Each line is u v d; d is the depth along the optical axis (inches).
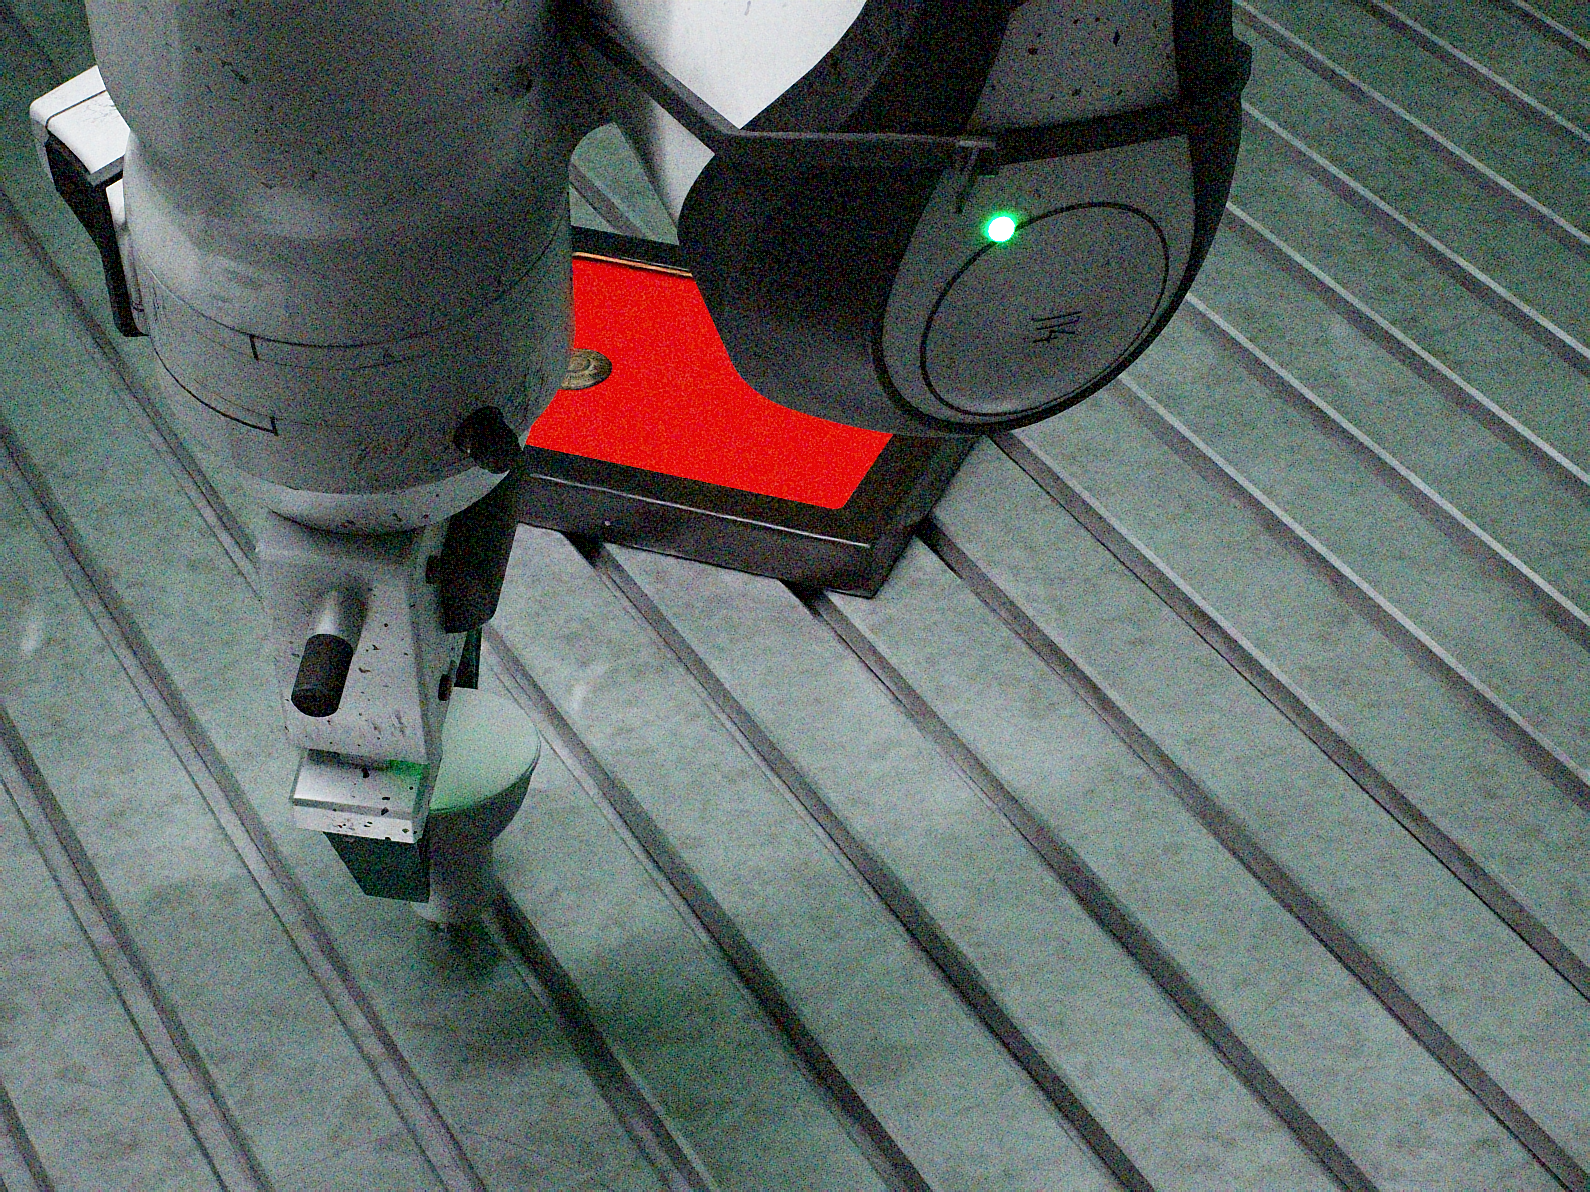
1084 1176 31.49
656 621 39.14
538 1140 31.99
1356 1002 33.34
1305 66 50.10
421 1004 33.54
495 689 37.66
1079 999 33.44
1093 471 40.97
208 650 38.34
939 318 23.17
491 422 27.15
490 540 29.85
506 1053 32.95
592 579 39.33
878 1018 33.27
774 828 35.64
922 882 34.90
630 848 35.49
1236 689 37.44
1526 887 34.68
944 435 24.38
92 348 44.56
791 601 38.92
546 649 38.25
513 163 25.82
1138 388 42.49
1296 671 37.69
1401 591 38.88
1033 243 22.99
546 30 25.12
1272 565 39.33
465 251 25.86
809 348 23.51
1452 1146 31.73
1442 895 34.60
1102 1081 32.50
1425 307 43.92
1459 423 41.69
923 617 38.62
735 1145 31.89
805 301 23.19
